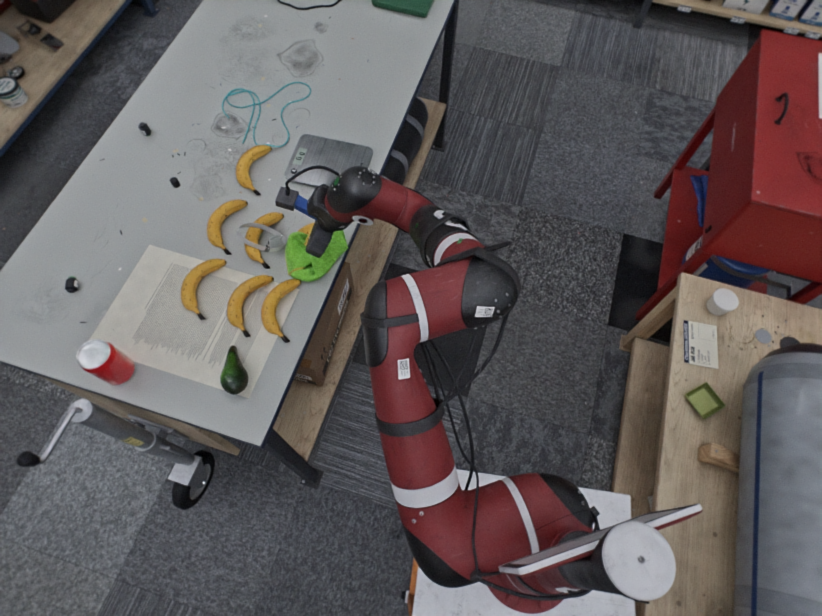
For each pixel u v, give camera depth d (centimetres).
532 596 81.6
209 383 122.7
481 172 264.4
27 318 128.6
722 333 169.5
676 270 217.9
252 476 200.2
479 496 86.4
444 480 80.1
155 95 160.4
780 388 136.8
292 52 169.7
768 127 164.2
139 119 156.2
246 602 182.6
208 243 138.8
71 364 124.0
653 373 206.5
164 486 198.0
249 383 122.9
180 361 124.8
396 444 78.2
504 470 203.2
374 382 77.9
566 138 275.1
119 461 201.5
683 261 217.1
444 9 180.1
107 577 185.0
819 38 311.3
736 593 127.1
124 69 288.6
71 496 195.9
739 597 125.1
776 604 116.2
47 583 183.9
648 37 309.0
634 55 302.4
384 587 185.4
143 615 180.4
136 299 131.3
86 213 141.8
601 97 288.0
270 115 158.1
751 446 137.3
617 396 216.7
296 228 141.4
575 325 229.8
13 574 184.9
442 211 101.1
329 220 115.2
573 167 267.1
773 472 128.8
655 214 255.8
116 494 196.5
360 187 104.5
